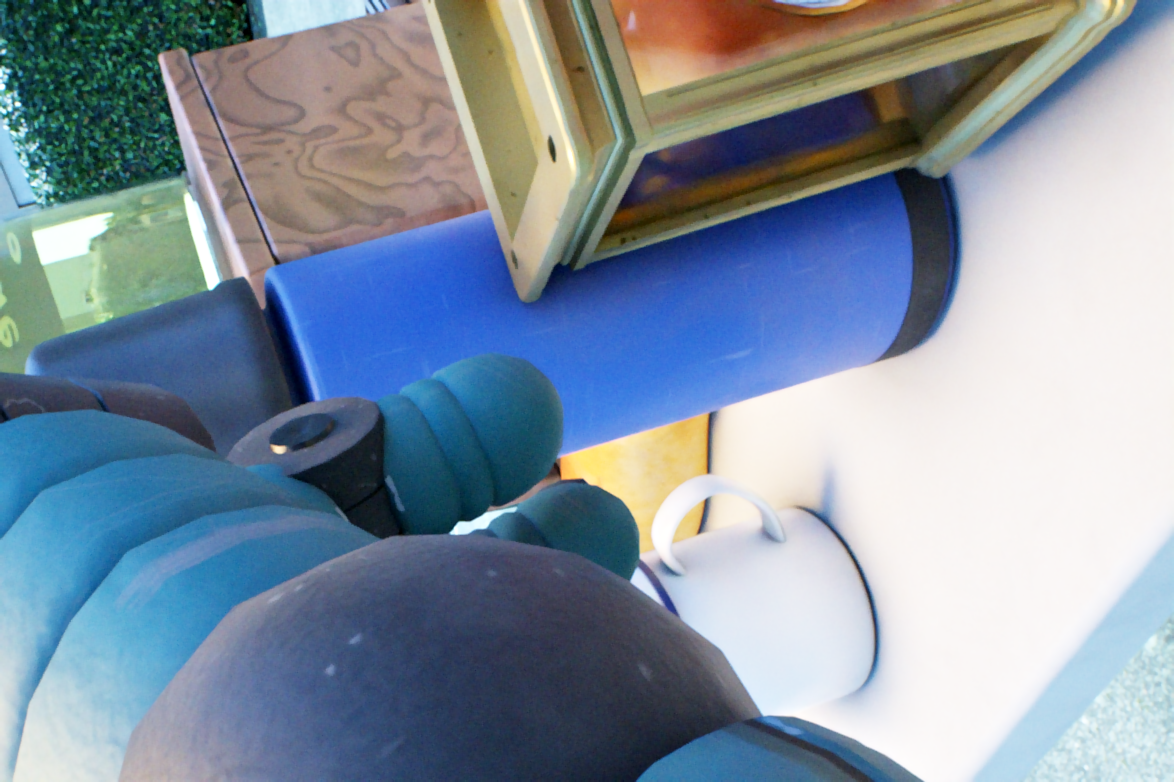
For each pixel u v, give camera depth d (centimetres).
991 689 36.1
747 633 40.6
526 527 10.8
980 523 34.1
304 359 28.3
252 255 49.5
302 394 29.1
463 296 28.9
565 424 30.9
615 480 50.6
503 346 29.0
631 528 10.9
